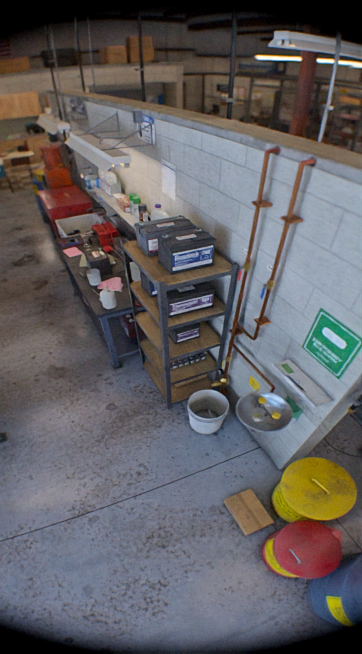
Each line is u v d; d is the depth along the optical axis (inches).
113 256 130.22
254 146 54.68
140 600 72.92
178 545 83.48
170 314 82.97
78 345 140.58
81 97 127.23
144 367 127.71
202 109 396.89
